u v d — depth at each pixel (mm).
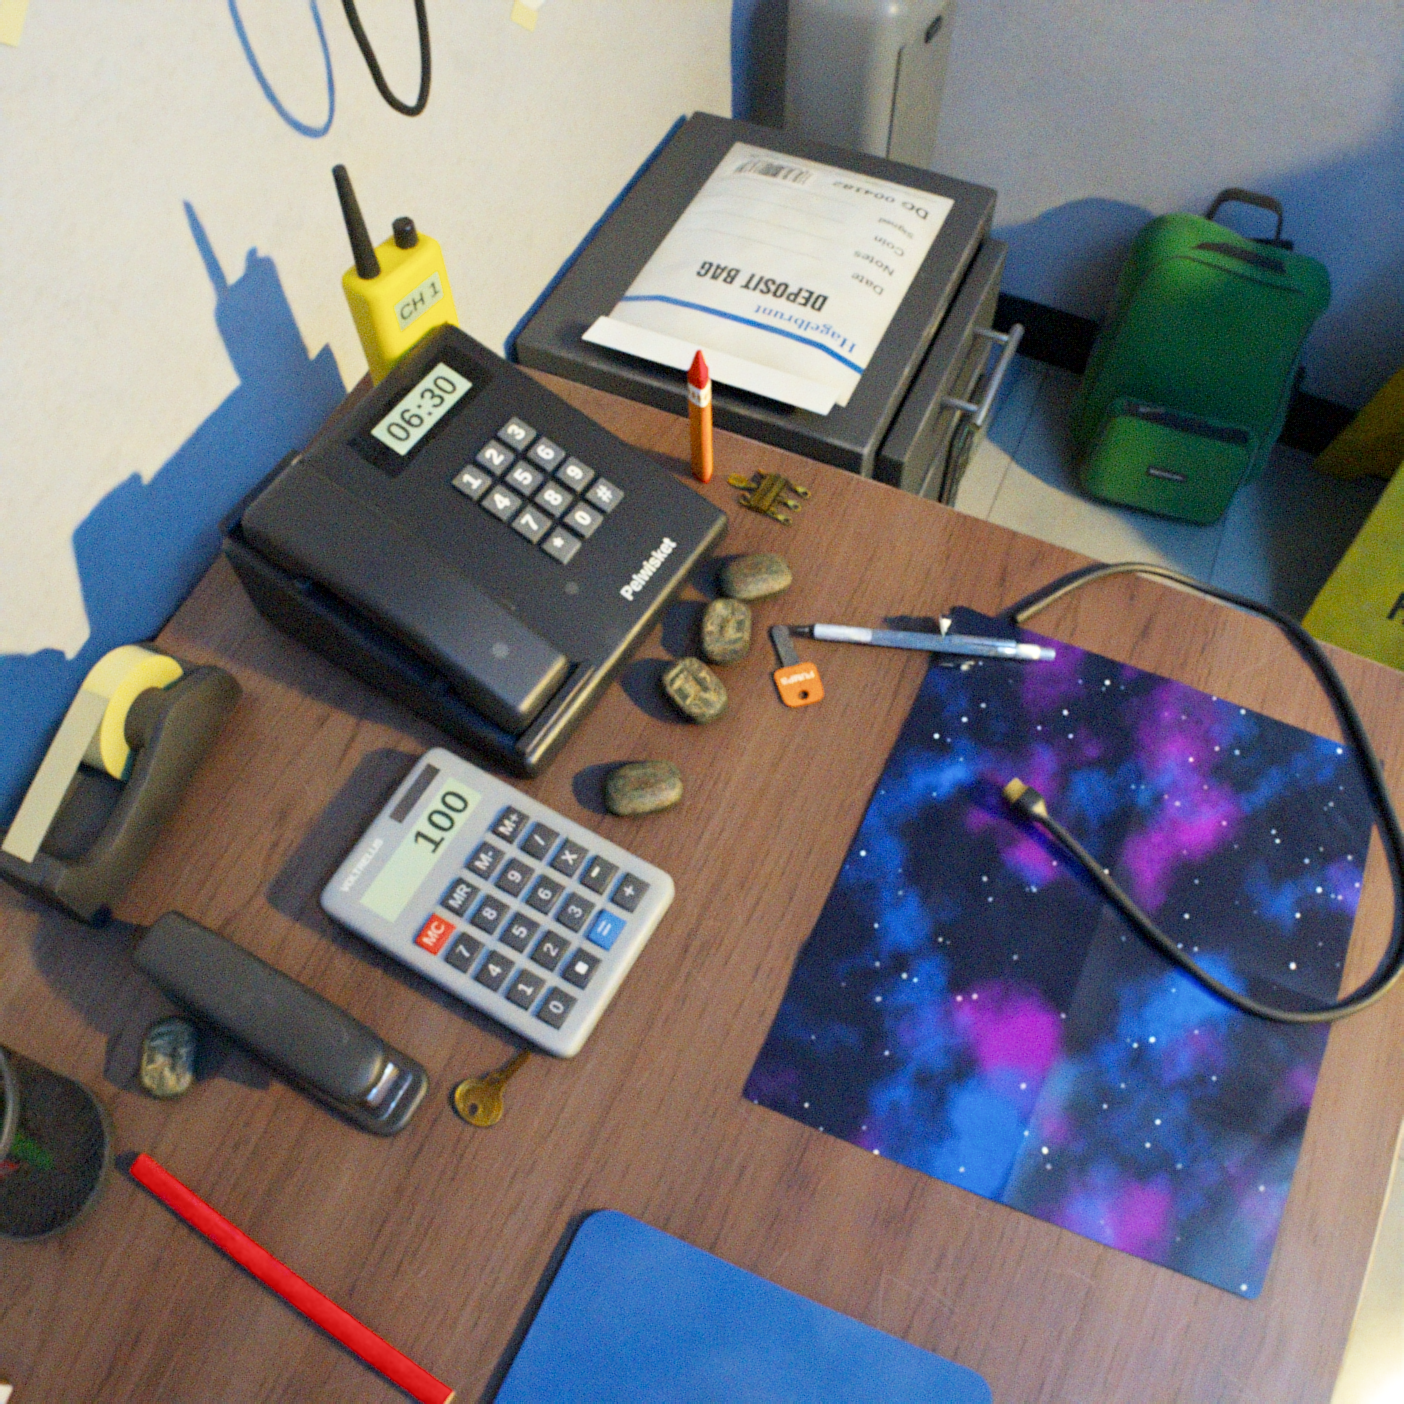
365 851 585
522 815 593
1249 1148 519
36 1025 563
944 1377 476
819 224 1102
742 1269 501
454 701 609
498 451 660
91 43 550
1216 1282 491
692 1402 475
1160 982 559
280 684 657
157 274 661
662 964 574
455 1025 562
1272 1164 514
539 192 1032
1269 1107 528
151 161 622
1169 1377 474
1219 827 597
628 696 647
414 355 676
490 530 647
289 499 594
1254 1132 522
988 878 588
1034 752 622
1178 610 664
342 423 653
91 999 570
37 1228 512
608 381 1053
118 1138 536
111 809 597
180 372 711
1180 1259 497
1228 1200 508
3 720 673
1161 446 1477
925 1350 485
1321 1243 497
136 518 722
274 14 659
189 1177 527
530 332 1066
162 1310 498
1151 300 1392
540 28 928
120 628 744
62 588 683
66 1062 554
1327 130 1287
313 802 621
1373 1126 521
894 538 693
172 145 631
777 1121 536
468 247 962
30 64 522
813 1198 519
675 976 571
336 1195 523
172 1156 532
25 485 628
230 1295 501
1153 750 619
